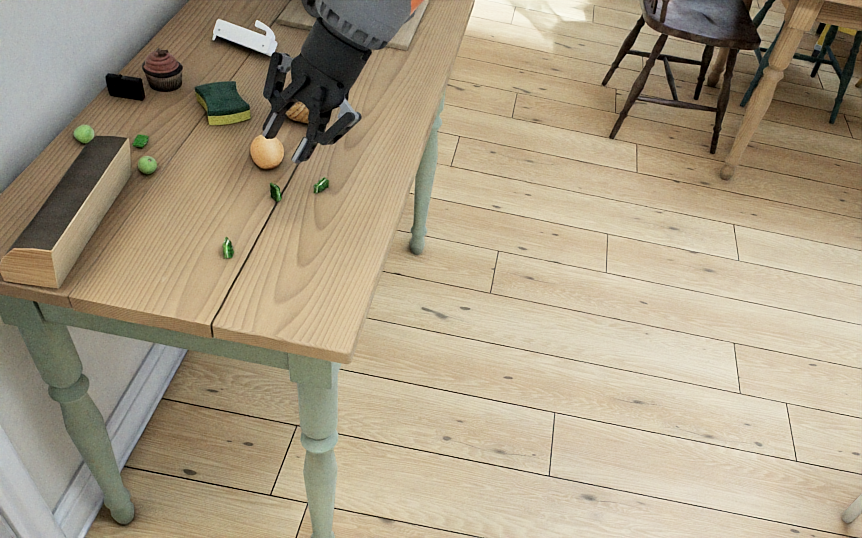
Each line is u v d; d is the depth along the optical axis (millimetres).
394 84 1423
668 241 2469
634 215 2537
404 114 1359
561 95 3006
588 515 1735
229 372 1858
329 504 1374
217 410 1779
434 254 2260
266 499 1644
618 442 1888
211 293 1001
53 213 968
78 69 1228
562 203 2524
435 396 1901
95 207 1025
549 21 3440
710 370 2103
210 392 1811
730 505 1810
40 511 1346
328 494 1339
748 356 2163
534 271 2274
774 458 1926
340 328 993
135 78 1246
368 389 1885
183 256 1039
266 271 1043
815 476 1906
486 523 1683
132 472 1641
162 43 1401
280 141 1250
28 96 1117
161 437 1709
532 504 1733
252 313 988
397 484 1716
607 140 2830
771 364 2154
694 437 1934
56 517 1432
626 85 3139
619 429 1916
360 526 1634
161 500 1607
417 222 2151
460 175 2546
